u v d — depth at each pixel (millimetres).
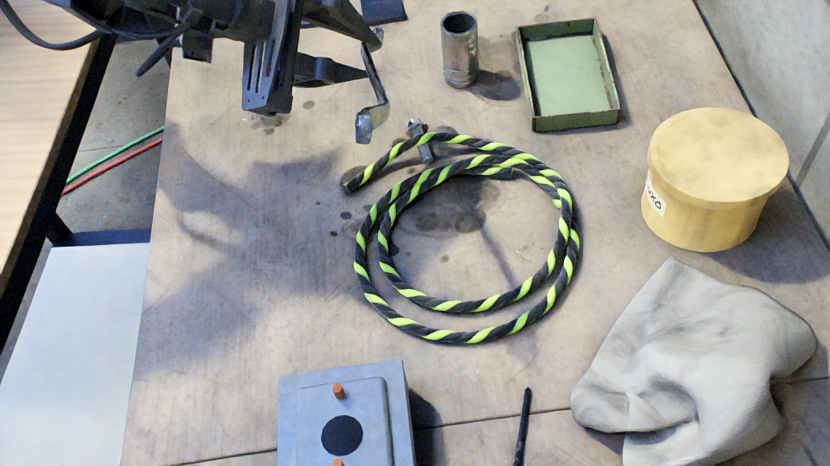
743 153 662
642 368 596
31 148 884
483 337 655
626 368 622
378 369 603
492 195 759
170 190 804
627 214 730
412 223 748
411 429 597
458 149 801
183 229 771
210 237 761
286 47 641
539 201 749
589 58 860
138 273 1536
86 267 1557
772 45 809
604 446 599
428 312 686
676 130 685
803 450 586
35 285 1859
